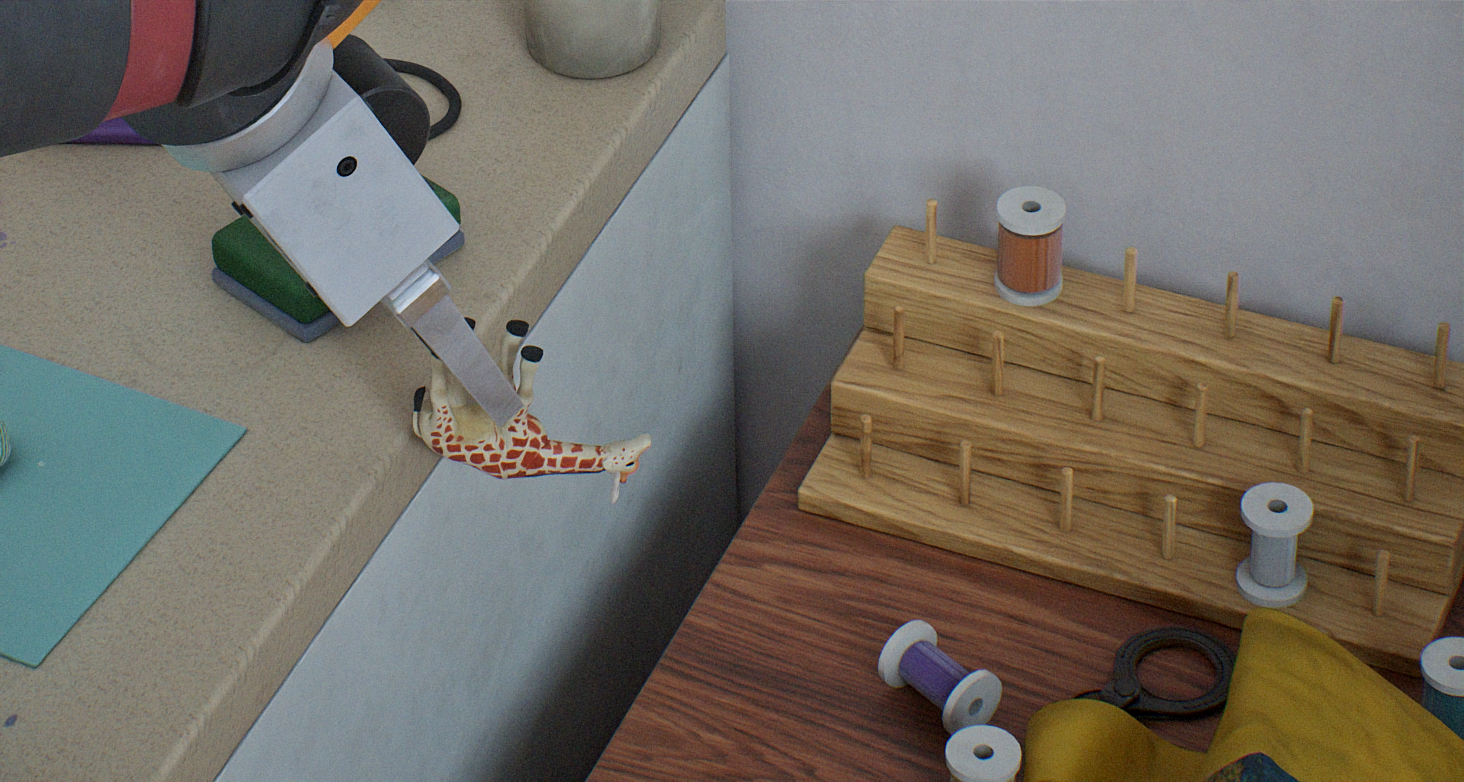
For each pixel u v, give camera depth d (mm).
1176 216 1909
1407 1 1796
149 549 1637
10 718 1564
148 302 1761
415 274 1556
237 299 1760
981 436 1865
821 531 1868
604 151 1834
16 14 1218
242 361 1727
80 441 1688
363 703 1701
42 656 1588
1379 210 1859
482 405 1625
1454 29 1793
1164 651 1798
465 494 1757
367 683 1701
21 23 1219
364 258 1538
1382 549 1802
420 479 1708
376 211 1530
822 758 1755
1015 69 1904
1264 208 1886
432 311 1571
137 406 1704
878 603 1829
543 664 1889
